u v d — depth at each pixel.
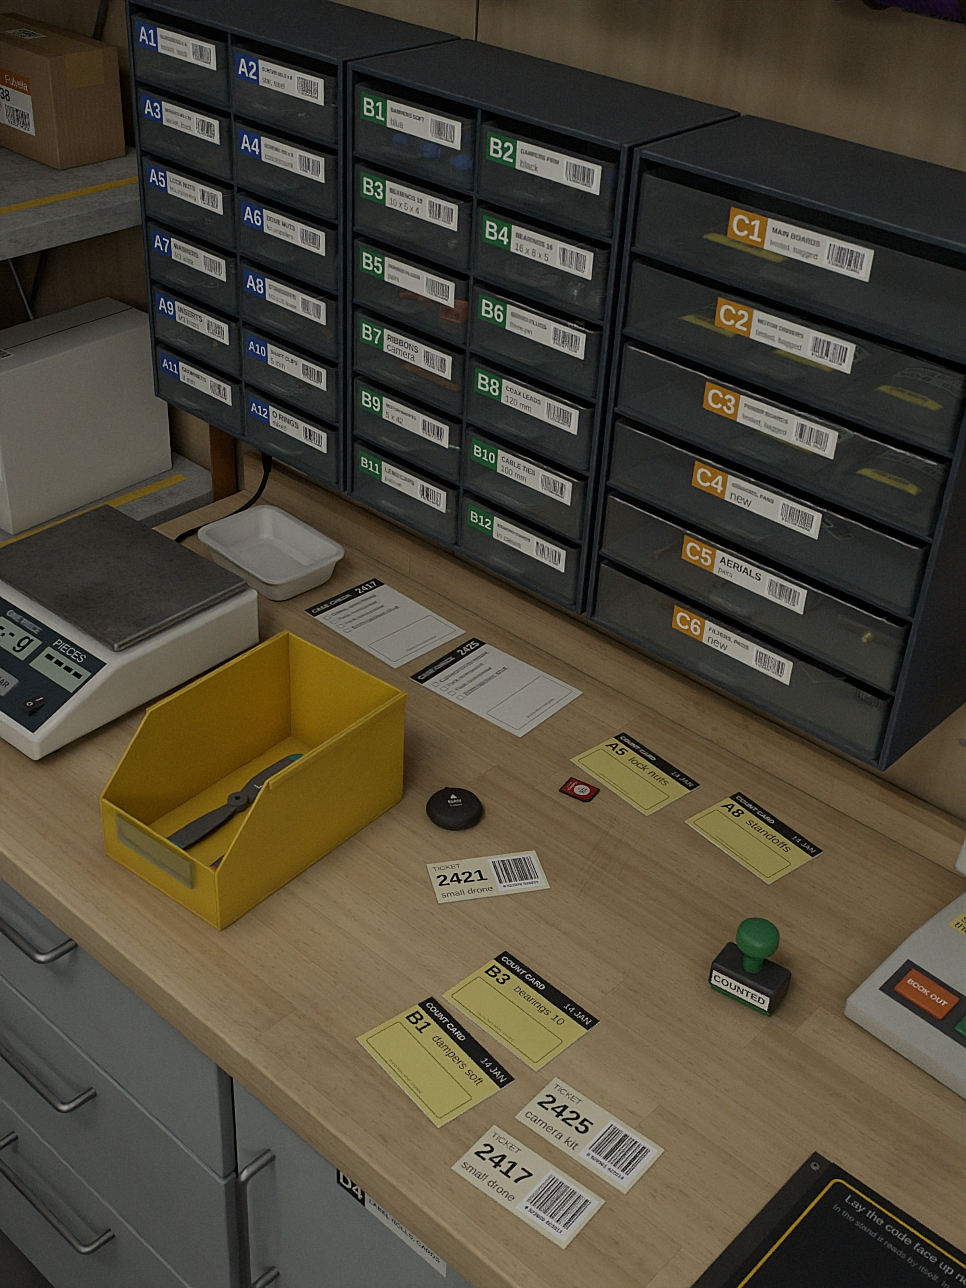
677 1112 1.156
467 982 1.252
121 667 1.475
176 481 1.932
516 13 1.378
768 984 1.228
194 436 1.984
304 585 1.718
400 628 1.679
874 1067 1.202
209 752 1.415
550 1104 1.155
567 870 1.372
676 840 1.413
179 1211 1.494
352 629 1.673
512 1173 1.102
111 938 1.275
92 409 1.820
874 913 1.346
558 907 1.332
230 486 1.934
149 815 1.381
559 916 1.323
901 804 1.404
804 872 1.386
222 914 1.278
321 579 1.735
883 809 1.421
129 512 1.862
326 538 1.755
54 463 1.808
